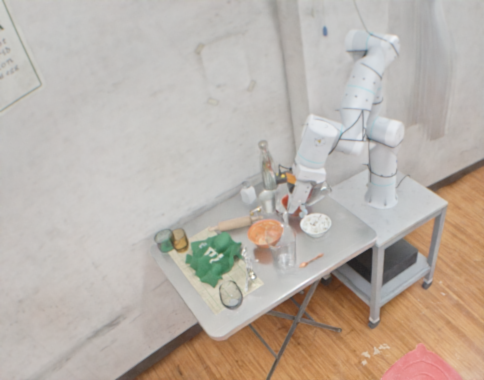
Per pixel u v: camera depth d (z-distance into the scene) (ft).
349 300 7.888
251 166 5.801
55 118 3.469
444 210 6.122
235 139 5.265
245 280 5.111
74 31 2.855
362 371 7.184
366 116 4.185
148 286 6.223
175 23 3.470
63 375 6.217
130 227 5.246
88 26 2.908
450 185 9.353
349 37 3.840
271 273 5.135
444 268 8.122
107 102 3.744
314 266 5.138
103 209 4.761
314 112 5.141
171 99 4.228
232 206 5.816
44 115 3.353
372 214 5.953
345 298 7.916
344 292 7.984
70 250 4.837
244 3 3.707
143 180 4.851
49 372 5.960
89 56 3.185
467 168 9.343
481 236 8.500
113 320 6.208
